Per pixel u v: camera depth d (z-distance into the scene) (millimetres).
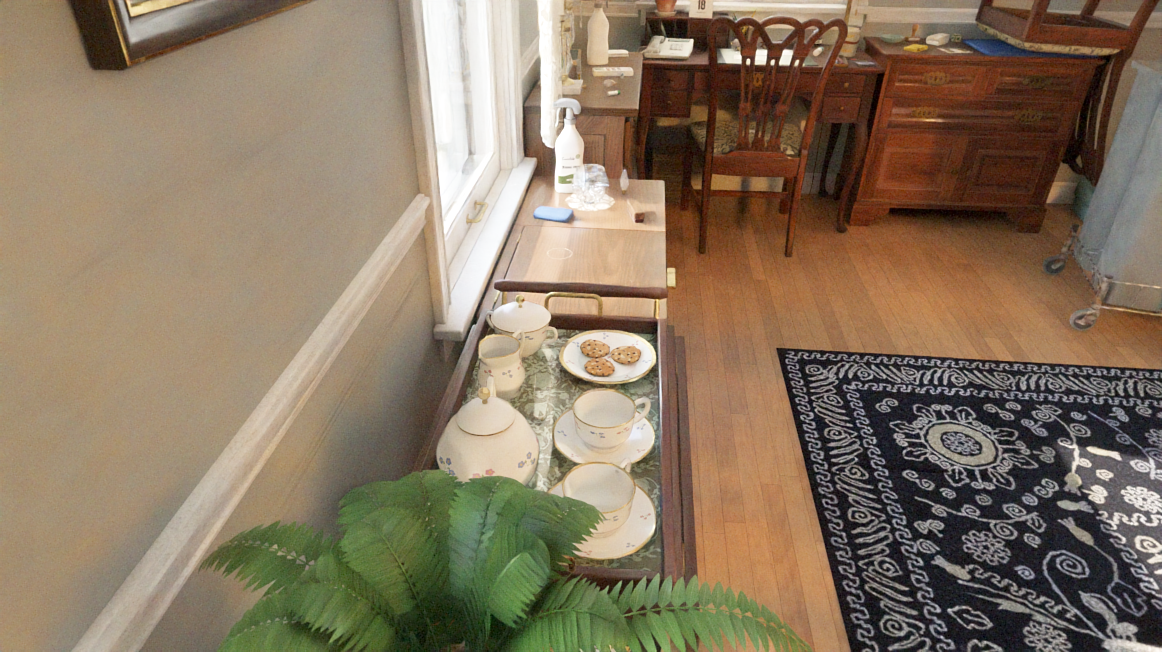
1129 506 1984
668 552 878
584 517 572
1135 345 2679
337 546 534
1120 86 3537
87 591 585
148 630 649
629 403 1069
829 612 1696
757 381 2471
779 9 3437
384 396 1267
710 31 2796
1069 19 3289
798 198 3194
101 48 548
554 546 553
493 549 552
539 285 1428
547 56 2050
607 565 897
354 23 1050
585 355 1264
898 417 2304
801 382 2459
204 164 709
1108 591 1747
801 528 1914
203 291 719
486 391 927
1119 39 2967
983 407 2350
